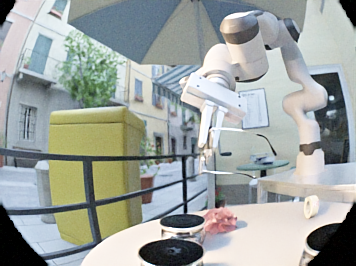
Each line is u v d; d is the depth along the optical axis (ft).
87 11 4.306
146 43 6.786
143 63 7.812
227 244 0.887
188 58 7.660
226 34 1.242
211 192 3.553
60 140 4.405
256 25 1.140
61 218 3.878
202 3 5.430
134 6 4.943
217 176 9.380
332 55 7.038
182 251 0.604
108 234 3.757
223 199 8.949
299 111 2.196
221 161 9.438
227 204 8.789
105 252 0.761
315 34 7.664
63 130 4.463
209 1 5.293
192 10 5.711
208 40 6.903
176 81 15.044
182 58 7.646
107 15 4.830
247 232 1.010
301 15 4.039
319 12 7.454
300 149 2.148
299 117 2.180
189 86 1.135
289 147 7.877
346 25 4.776
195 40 6.874
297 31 1.819
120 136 4.319
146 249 0.619
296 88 8.111
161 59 7.654
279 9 4.390
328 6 5.908
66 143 4.373
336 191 1.046
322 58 7.404
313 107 2.048
